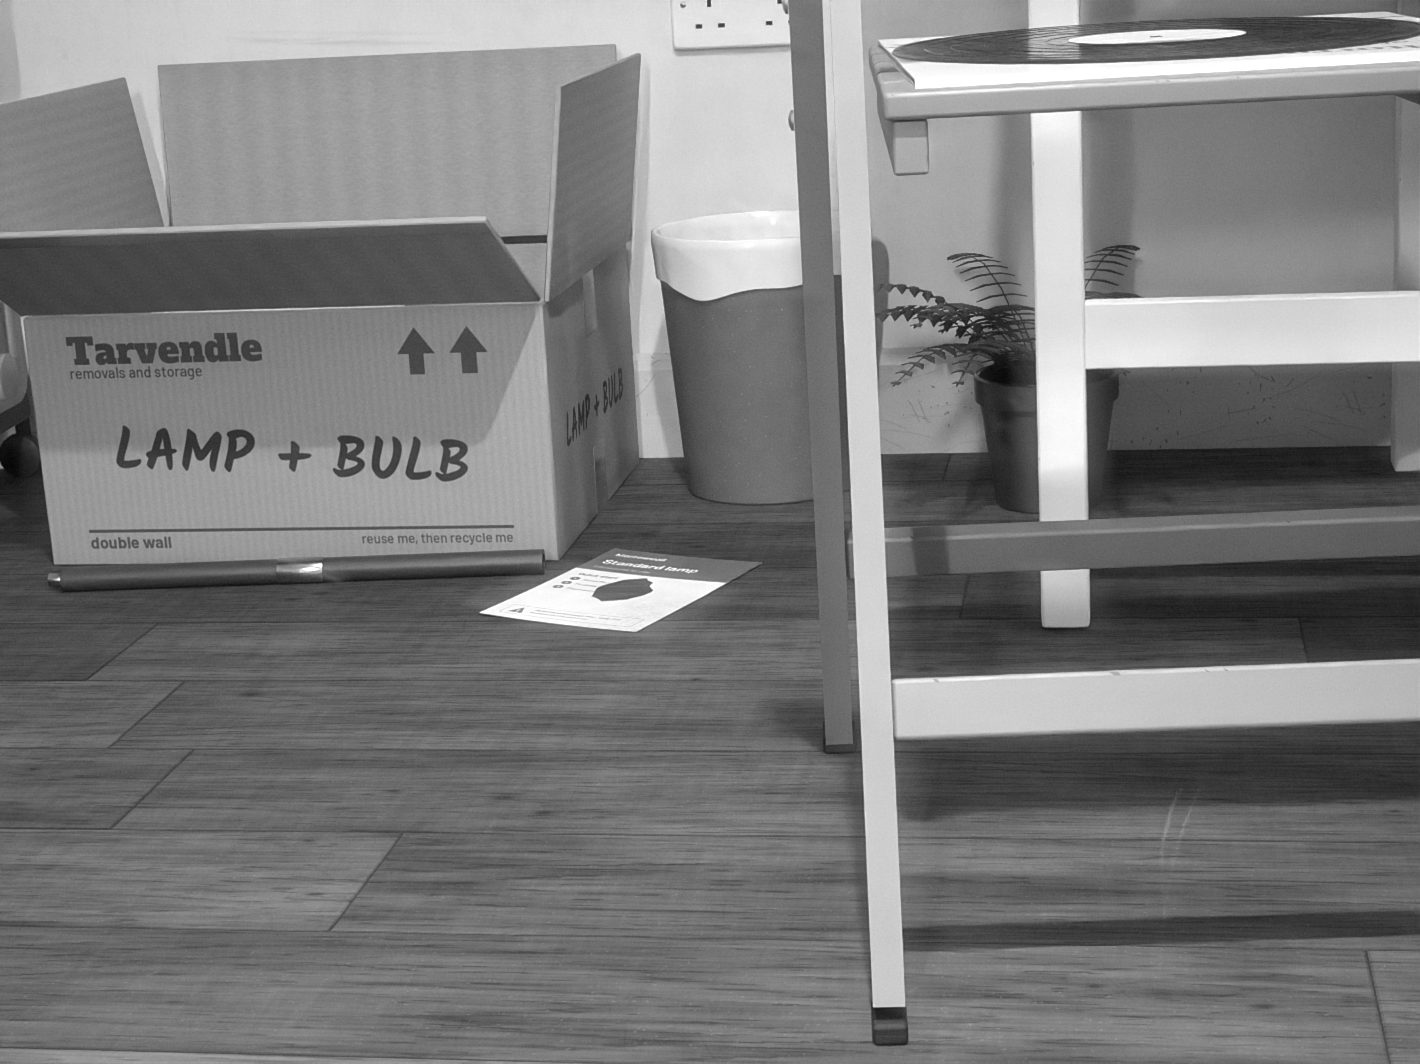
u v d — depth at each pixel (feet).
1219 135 7.859
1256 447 8.040
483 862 4.968
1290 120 7.811
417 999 4.368
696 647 6.282
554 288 7.033
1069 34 4.873
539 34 8.132
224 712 5.986
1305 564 6.703
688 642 6.327
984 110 4.084
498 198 8.166
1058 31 4.976
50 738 5.869
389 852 5.051
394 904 4.786
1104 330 6.061
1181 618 6.293
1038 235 5.999
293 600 6.914
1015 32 5.019
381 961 4.532
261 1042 4.237
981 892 4.685
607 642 6.366
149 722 5.944
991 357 7.455
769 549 7.158
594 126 7.334
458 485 7.151
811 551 7.111
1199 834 4.902
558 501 7.147
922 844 4.932
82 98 7.887
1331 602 6.354
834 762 5.414
